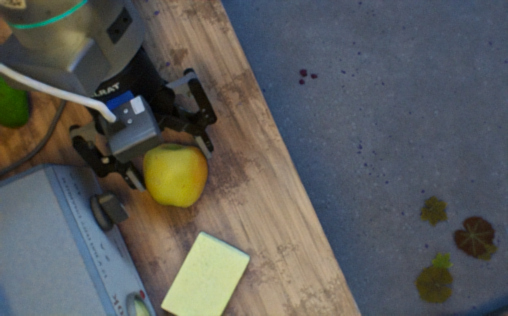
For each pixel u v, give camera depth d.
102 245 0.704
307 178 1.577
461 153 1.578
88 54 0.582
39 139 0.821
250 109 0.822
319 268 0.816
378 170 1.577
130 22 0.618
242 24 1.588
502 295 1.567
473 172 1.576
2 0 0.557
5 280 0.642
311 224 0.817
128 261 0.781
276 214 0.818
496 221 1.573
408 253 1.571
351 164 1.577
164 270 0.816
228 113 0.822
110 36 0.599
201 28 0.825
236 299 0.815
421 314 1.566
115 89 0.644
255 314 0.814
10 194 0.644
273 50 1.586
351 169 1.577
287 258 0.816
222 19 0.825
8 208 0.644
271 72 1.584
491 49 1.585
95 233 0.697
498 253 1.570
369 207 1.574
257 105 0.822
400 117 1.581
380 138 1.579
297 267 0.816
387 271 1.570
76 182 0.711
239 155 0.820
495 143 1.578
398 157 1.578
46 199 0.644
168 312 0.814
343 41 1.586
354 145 1.579
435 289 1.565
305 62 1.585
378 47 1.586
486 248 1.568
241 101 0.822
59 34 0.579
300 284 0.815
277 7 1.589
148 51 0.824
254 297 0.815
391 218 1.573
